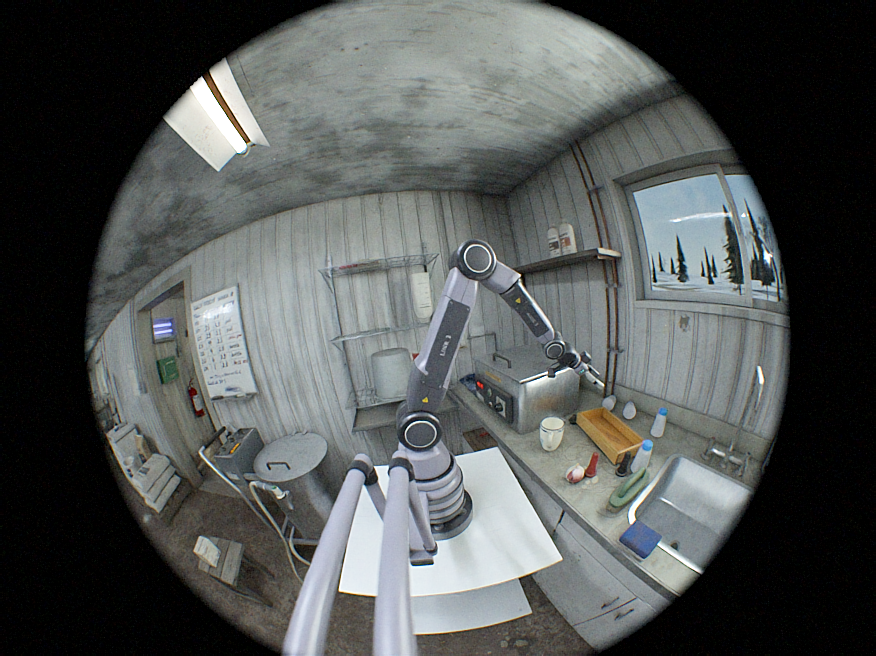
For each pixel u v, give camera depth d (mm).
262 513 1046
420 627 365
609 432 626
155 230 321
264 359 1142
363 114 486
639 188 526
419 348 1401
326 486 837
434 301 1363
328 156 691
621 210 612
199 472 1096
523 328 1591
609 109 317
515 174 1083
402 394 1112
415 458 411
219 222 756
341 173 866
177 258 743
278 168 622
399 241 1282
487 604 493
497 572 287
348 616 380
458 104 497
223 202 615
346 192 1081
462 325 411
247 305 1065
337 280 1218
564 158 783
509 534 396
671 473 343
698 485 202
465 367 1506
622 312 771
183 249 715
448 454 464
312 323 1210
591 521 326
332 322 1244
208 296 935
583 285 980
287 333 1171
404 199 1246
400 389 1108
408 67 285
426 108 513
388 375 1094
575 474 472
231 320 1024
